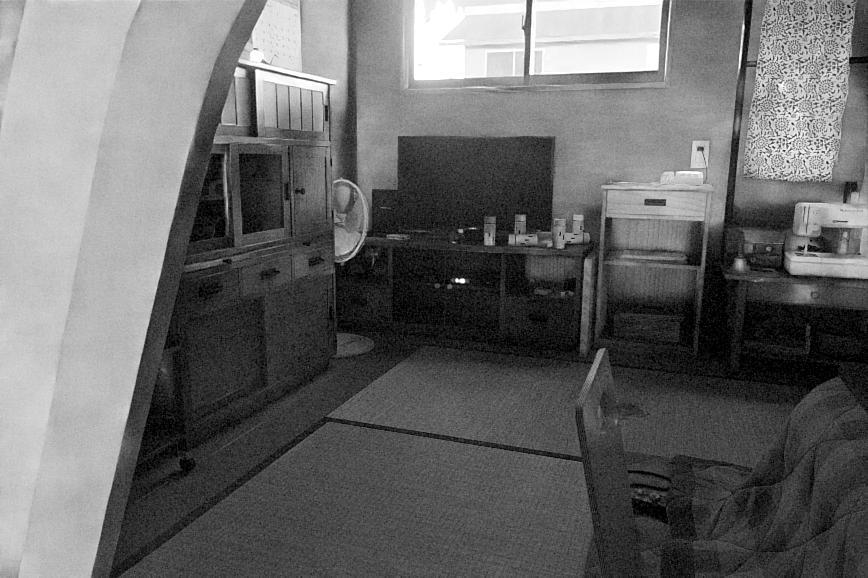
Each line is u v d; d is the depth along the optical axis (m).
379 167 3.486
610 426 1.205
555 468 1.787
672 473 1.703
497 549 1.413
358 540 1.442
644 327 2.871
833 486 1.014
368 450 1.887
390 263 3.046
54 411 0.059
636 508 1.568
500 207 3.049
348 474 1.742
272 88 2.089
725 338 2.866
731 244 2.690
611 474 1.142
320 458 1.834
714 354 2.830
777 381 2.511
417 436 1.985
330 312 2.566
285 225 2.212
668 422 2.109
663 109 2.964
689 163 2.967
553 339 2.844
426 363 2.696
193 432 1.738
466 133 3.293
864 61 2.609
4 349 0.057
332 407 2.208
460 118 3.289
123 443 0.067
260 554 1.387
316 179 2.380
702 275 2.685
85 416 0.062
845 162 2.760
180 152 0.056
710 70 2.872
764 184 2.879
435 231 3.442
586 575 1.314
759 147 2.779
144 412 0.071
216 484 1.681
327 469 1.769
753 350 2.604
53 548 0.066
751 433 2.030
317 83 2.337
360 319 3.153
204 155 0.062
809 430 1.221
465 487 1.679
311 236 2.369
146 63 0.051
